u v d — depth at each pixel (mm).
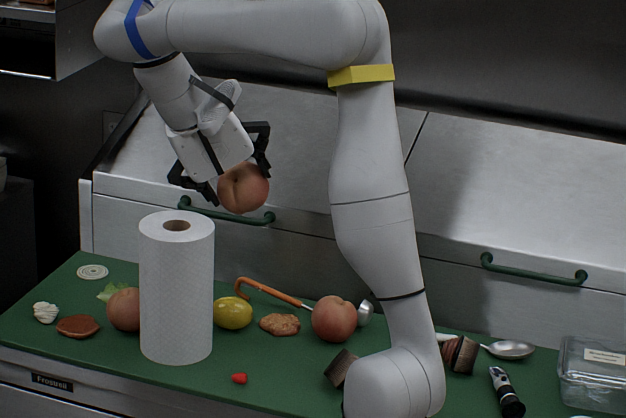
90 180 2135
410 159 2132
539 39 2203
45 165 2693
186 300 1770
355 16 1183
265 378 1799
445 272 1965
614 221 1968
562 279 1856
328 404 1740
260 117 2260
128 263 2144
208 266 1779
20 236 2631
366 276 1249
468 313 1982
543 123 2266
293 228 2028
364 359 1245
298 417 1709
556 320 1933
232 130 1530
